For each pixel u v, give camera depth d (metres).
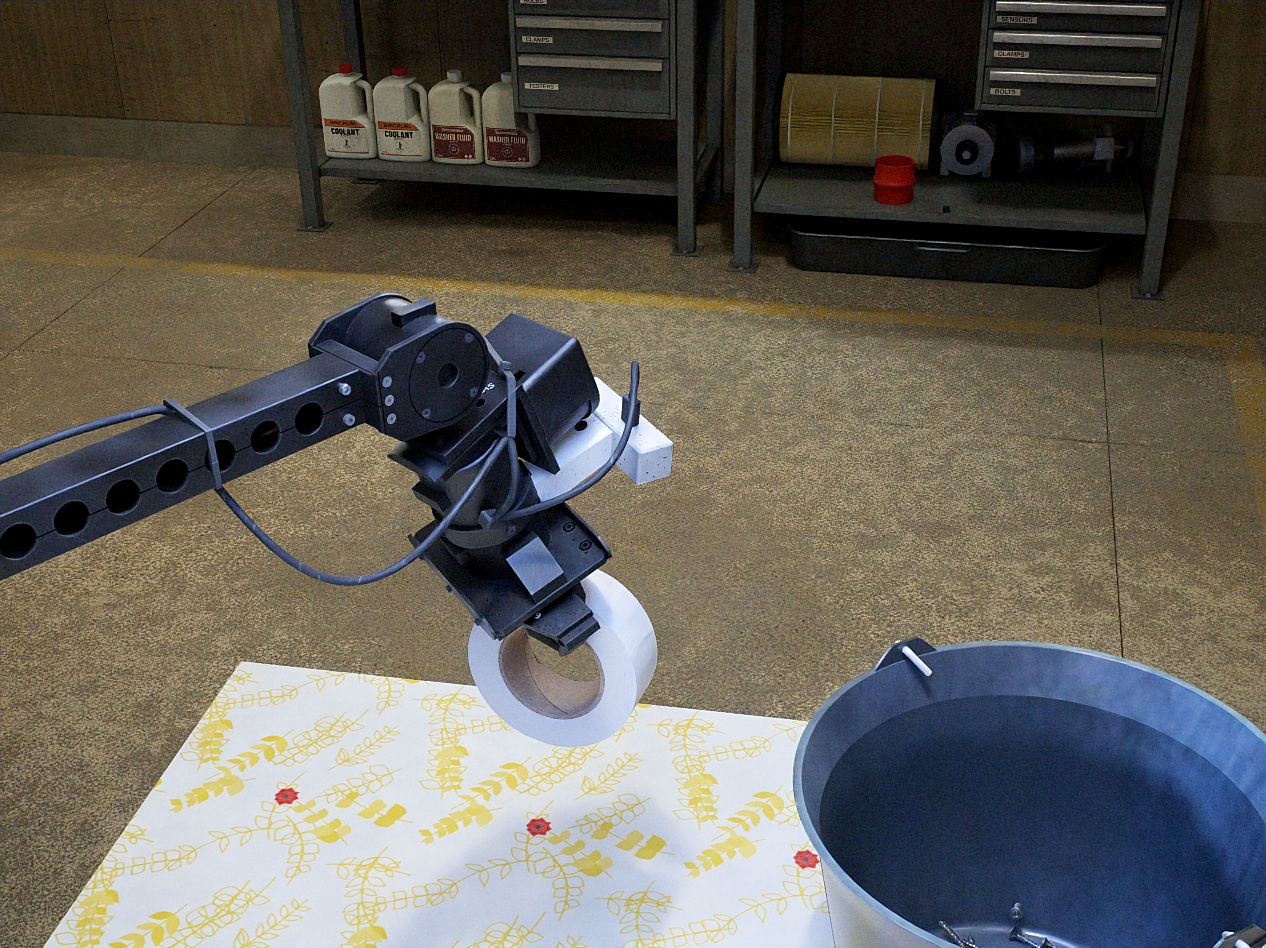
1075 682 1.147
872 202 4.744
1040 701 1.156
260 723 1.474
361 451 3.843
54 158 5.891
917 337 4.354
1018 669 1.154
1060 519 3.502
